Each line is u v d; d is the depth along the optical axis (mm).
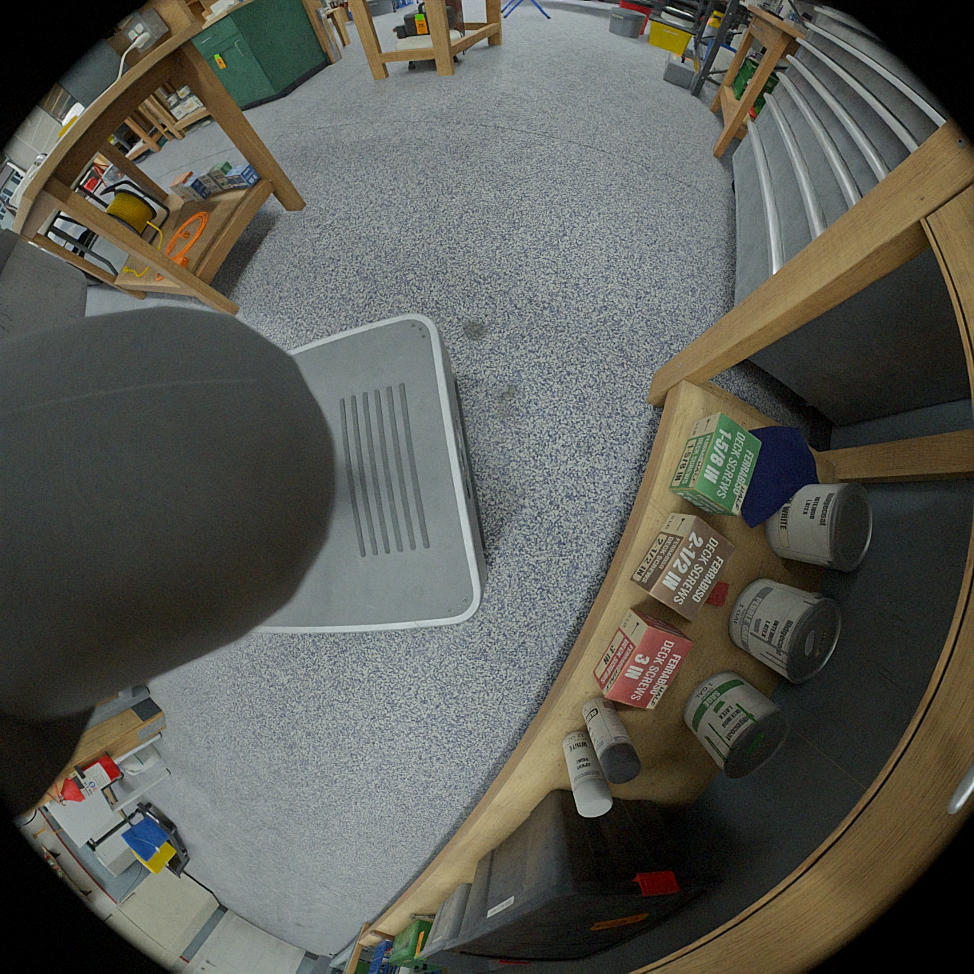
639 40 880
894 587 326
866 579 415
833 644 356
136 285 677
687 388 581
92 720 433
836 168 185
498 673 771
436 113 865
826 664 434
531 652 770
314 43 706
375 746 775
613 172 815
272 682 797
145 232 688
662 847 357
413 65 881
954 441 201
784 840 222
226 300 781
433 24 538
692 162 806
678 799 533
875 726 219
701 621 560
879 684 264
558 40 891
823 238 190
